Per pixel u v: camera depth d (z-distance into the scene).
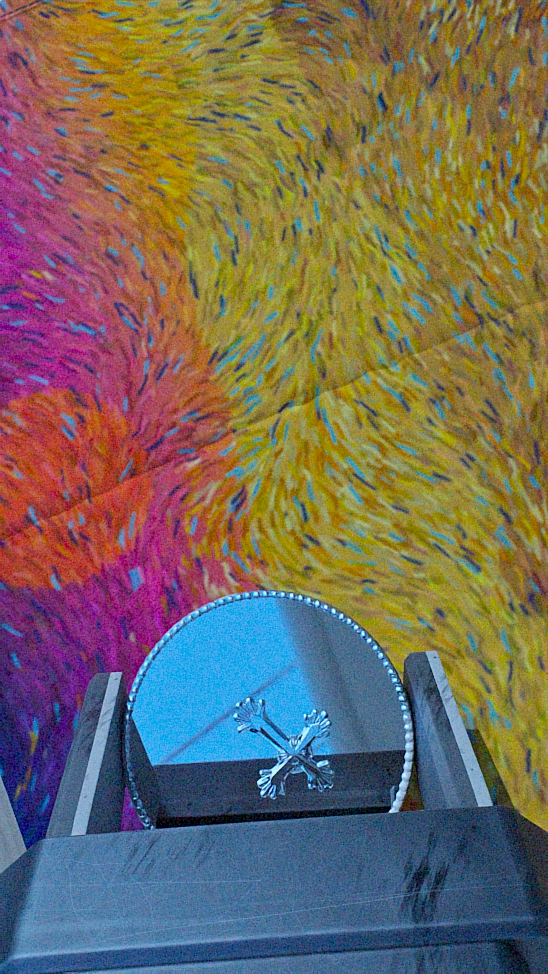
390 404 0.262
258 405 0.264
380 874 0.141
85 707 0.200
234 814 0.199
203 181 0.282
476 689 0.241
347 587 0.249
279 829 0.150
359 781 0.199
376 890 0.139
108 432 0.264
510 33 0.288
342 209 0.277
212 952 0.132
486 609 0.246
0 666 0.249
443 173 0.278
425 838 0.147
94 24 0.297
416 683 0.202
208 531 0.255
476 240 0.272
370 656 0.206
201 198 0.280
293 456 0.259
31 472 0.262
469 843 0.146
